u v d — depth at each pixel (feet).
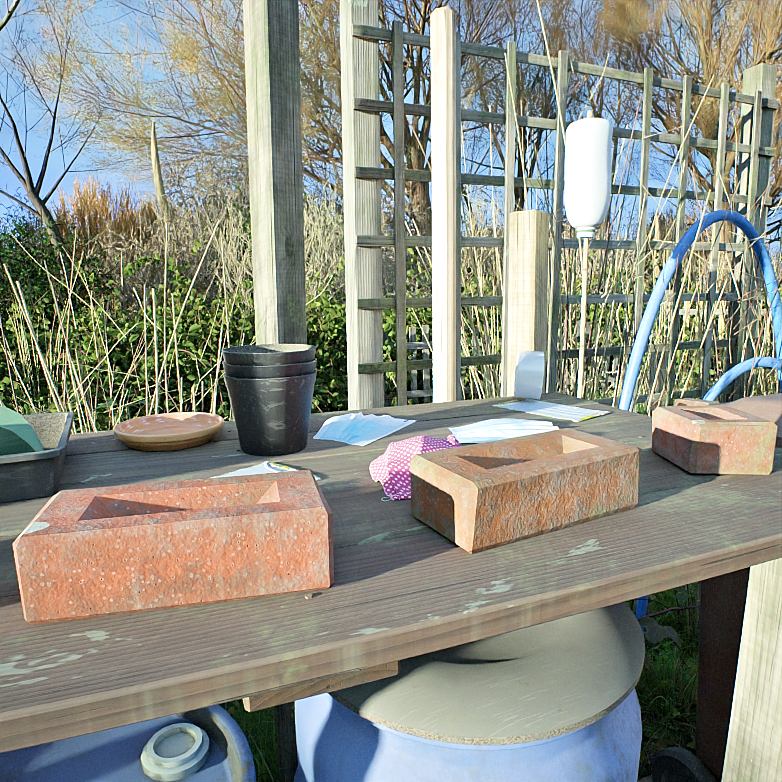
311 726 2.250
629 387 5.122
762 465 2.212
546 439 1.990
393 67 4.473
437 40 4.100
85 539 1.246
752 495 2.000
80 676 1.089
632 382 5.115
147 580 1.291
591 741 2.028
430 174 4.758
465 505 1.570
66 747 2.503
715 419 2.378
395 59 4.464
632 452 1.847
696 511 1.868
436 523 1.713
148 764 2.371
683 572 1.538
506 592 1.390
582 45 61.870
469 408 3.559
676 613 7.604
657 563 1.519
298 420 2.588
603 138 4.007
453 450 1.860
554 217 5.245
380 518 1.858
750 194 6.128
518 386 3.576
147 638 1.214
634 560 1.540
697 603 7.035
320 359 21.970
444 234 4.339
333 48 46.193
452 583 1.438
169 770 2.341
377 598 1.372
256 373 2.455
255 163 3.912
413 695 1.960
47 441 2.664
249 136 3.923
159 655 1.156
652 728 5.772
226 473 2.334
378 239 4.679
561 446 1.979
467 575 1.477
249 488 1.558
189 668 1.116
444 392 4.567
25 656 1.148
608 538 1.681
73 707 1.021
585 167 4.033
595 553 1.587
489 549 1.624
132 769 2.387
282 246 3.944
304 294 4.124
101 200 60.222
